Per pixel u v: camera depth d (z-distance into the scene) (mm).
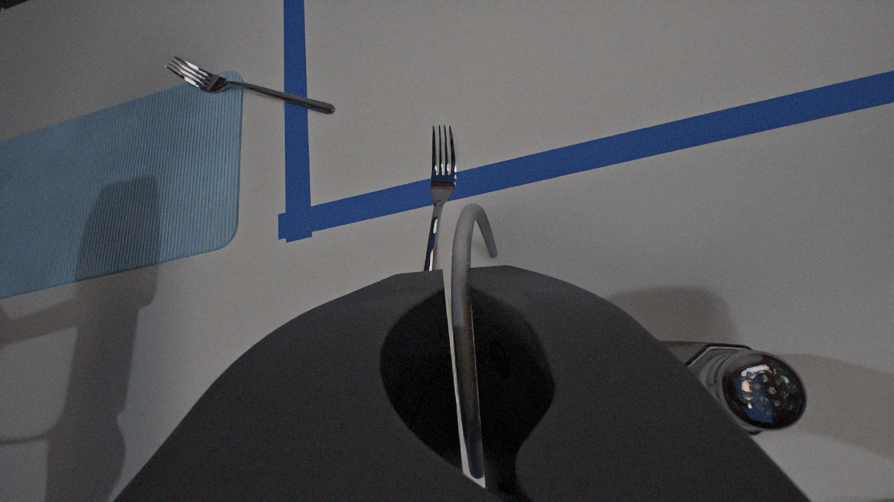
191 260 345
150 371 321
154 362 322
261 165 359
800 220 252
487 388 91
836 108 268
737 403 148
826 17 288
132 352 330
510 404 80
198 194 361
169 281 343
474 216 141
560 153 301
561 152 301
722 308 247
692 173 276
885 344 224
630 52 314
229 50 414
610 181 286
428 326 82
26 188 415
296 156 353
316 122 360
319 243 322
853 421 217
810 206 253
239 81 393
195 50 426
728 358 157
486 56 342
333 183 337
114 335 339
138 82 431
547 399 53
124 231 367
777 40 291
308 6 408
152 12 463
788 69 283
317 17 401
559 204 289
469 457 133
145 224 364
